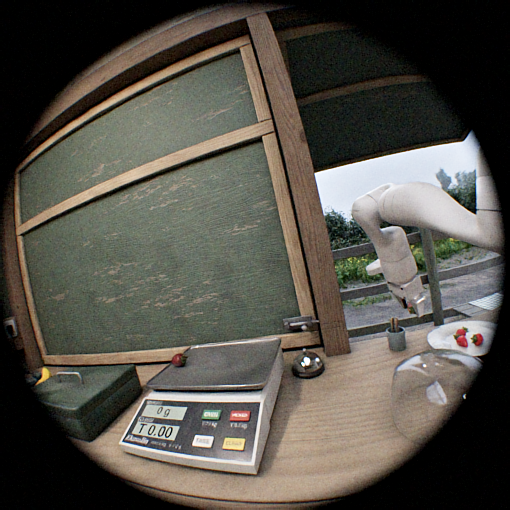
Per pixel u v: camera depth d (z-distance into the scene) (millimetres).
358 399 418
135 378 607
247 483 287
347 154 1546
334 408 412
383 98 1073
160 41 674
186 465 338
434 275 1737
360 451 297
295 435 367
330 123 1233
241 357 541
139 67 718
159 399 450
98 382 528
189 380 476
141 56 692
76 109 809
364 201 434
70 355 937
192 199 772
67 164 891
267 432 369
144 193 811
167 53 692
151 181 802
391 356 534
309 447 333
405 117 1220
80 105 797
